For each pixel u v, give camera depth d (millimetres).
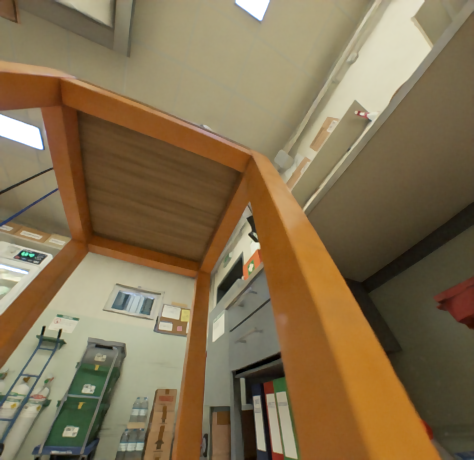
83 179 320
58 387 1581
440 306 270
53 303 2082
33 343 1716
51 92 190
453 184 444
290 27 1413
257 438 496
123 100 225
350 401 53
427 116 326
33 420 1288
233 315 794
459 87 286
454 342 458
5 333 223
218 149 274
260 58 1577
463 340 441
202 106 1855
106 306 2441
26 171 2160
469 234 496
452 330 471
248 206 713
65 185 295
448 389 433
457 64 262
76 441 1110
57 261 335
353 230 557
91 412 1254
